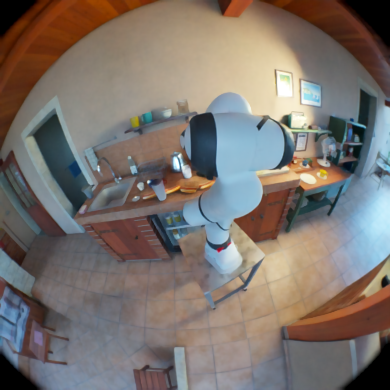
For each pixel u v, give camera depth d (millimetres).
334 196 1557
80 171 2611
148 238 1250
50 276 1345
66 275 1402
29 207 1631
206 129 187
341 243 1028
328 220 1361
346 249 933
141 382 383
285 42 603
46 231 2105
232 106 238
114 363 622
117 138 1238
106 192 1382
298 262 1129
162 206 978
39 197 1571
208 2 399
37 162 1230
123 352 782
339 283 707
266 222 1251
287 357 399
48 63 456
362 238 877
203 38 698
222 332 812
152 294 1217
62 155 2101
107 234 1237
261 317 832
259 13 419
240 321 860
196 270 656
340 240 1064
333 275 815
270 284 1063
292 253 1238
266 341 629
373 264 527
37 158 1225
